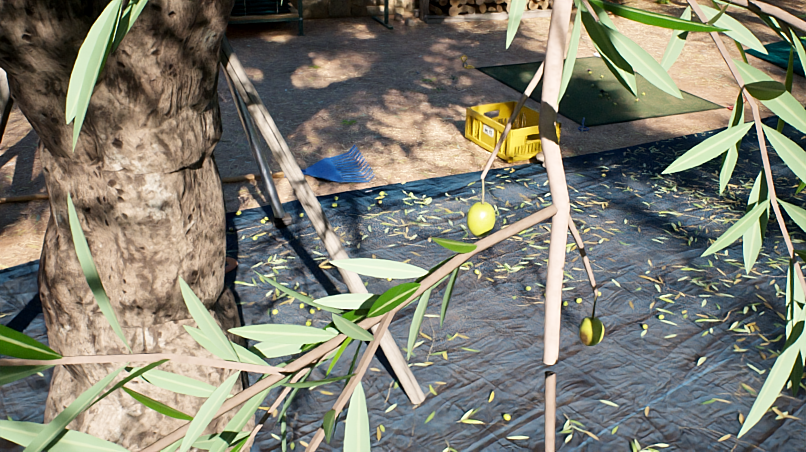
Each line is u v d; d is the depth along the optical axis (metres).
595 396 2.288
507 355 2.460
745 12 7.396
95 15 1.436
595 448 2.095
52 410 2.027
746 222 0.302
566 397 2.276
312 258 2.992
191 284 1.824
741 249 3.129
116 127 1.556
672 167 0.326
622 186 3.659
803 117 0.335
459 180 3.673
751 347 2.520
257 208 3.364
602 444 2.110
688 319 2.664
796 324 0.276
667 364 2.435
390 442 2.094
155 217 1.671
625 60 0.335
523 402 2.252
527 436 2.125
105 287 1.801
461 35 6.351
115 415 1.918
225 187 3.566
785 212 3.438
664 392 2.314
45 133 1.607
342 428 2.145
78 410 0.264
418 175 3.739
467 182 3.657
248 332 0.329
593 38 0.327
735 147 0.350
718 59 5.807
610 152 4.048
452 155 3.980
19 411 2.178
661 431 2.162
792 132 4.378
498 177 3.721
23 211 3.307
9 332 0.241
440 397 2.264
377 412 2.200
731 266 2.994
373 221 3.286
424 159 3.926
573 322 2.627
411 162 3.887
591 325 0.458
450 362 2.423
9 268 2.871
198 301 0.287
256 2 6.059
